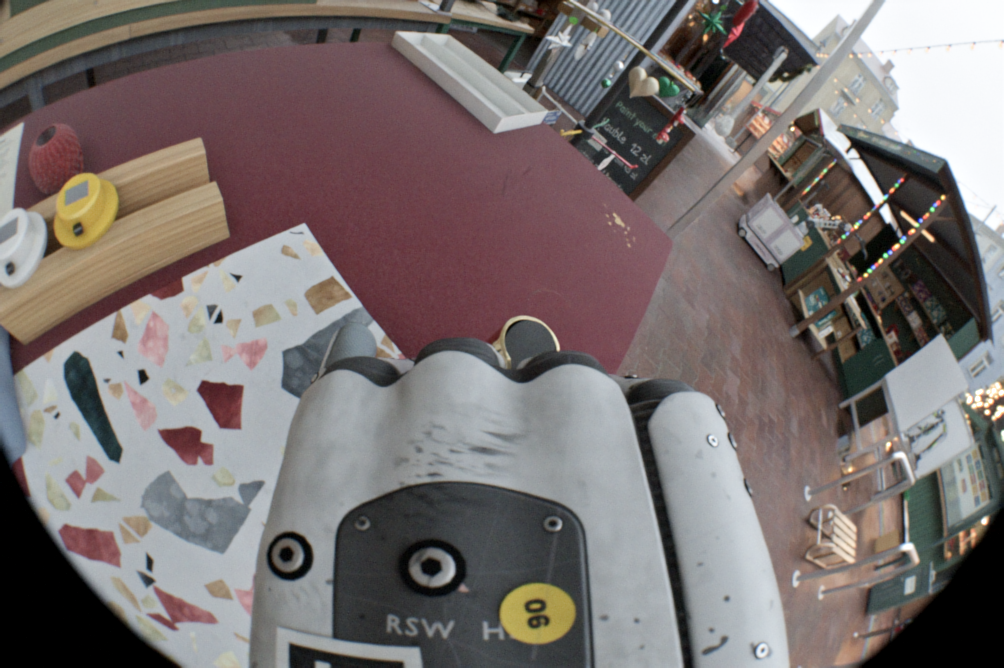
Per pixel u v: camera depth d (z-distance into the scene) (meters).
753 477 1.243
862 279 2.137
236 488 0.108
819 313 2.498
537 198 0.453
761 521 1.033
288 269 0.222
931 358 1.458
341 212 0.284
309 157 0.303
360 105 0.399
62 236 0.076
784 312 3.036
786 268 3.759
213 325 0.162
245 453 0.126
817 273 3.054
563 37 0.818
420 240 0.311
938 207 1.431
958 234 1.438
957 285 1.765
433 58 0.599
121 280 0.123
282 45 1.728
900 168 2.262
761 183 7.887
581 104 3.383
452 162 0.414
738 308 2.406
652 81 0.650
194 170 0.190
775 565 0.817
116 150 0.165
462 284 0.302
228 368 0.153
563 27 1.332
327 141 0.330
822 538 1.013
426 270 0.292
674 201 3.144
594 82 3.205
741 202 5.205
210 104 0.266
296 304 0.209
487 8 1.256
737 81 7.378
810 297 3.016
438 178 0.381
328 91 0.386
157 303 0.141
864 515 1.318
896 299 2.875
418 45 0.613
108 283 0.112
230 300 0.180
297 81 0.367
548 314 0.328
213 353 0.152
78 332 0.083
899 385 1.715
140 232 0.127
